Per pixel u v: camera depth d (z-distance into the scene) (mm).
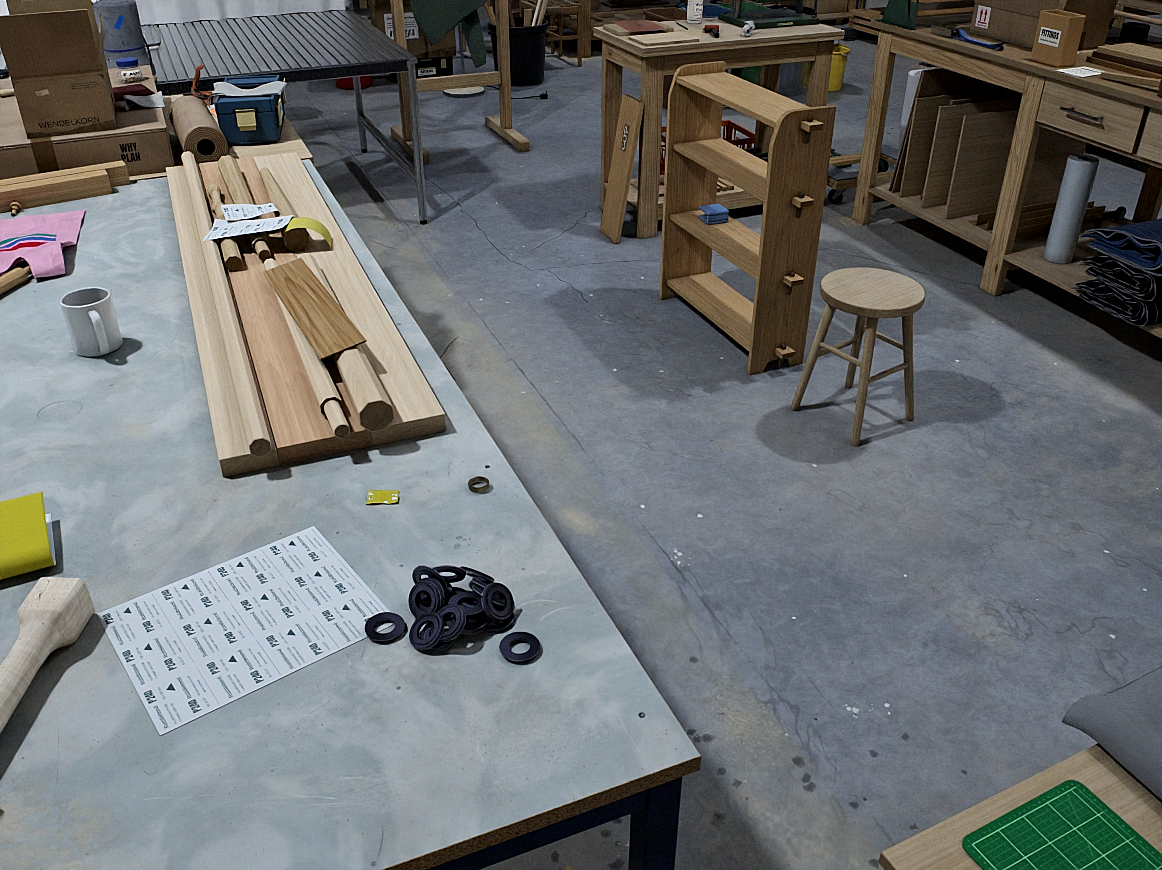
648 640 2384
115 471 1433
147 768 991
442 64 7092
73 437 1510
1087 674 2285
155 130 2553
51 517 1340
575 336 3731
